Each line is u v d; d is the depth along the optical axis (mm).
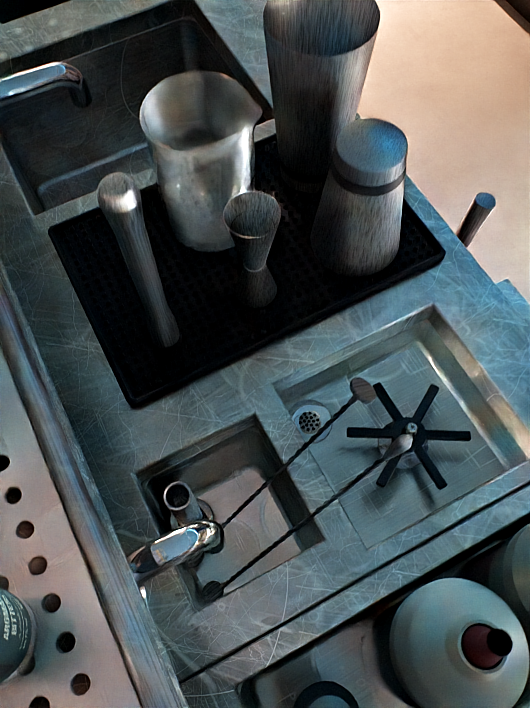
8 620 273
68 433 376
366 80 1974
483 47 2026
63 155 905
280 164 643
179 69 883
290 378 584
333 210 555
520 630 442
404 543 512
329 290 606
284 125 576
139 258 447
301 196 651
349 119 570
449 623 428
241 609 494
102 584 310
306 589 499
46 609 340
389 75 1982
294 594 497
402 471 606
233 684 472
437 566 505
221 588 604
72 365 584
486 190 1786
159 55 851
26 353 365
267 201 516
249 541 652
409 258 624
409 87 1959
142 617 326
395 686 507
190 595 522
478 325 594
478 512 548
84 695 294
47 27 777
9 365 371
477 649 393
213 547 455
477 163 1828
